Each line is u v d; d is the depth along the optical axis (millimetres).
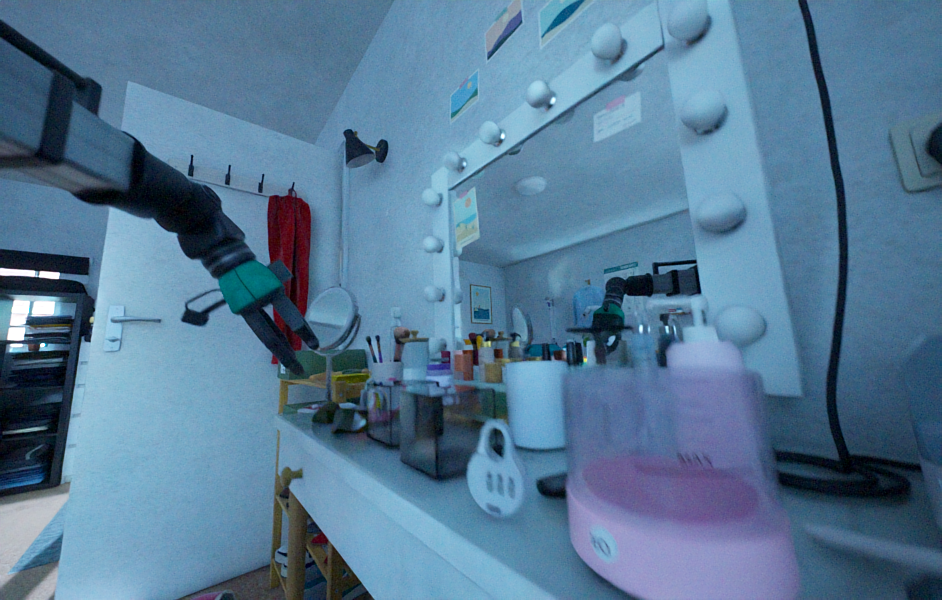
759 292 418
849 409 391
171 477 1291
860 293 390
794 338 393
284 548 1284
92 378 1199
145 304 1315
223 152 1560
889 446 366
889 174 380
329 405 616
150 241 1352
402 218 1317
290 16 1594
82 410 1173
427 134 1211
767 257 414
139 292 1309
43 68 269
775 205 455
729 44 461
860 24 406
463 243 915
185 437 1333
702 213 425
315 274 1744
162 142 1422
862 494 245
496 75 933
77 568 1116
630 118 572
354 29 1669
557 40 772
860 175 397
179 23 1607
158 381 1307
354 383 1002
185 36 1673
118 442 1217
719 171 460
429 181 1176
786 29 459
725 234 449
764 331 409
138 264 1319
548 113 704
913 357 358
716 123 461
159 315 1337
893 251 374
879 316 378
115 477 1200
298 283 1611
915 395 356
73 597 1103
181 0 1506
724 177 455
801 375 386
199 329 1410
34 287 2611
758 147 435
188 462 1328
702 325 273
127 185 339
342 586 829
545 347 606
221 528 1363
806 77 440
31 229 2912
